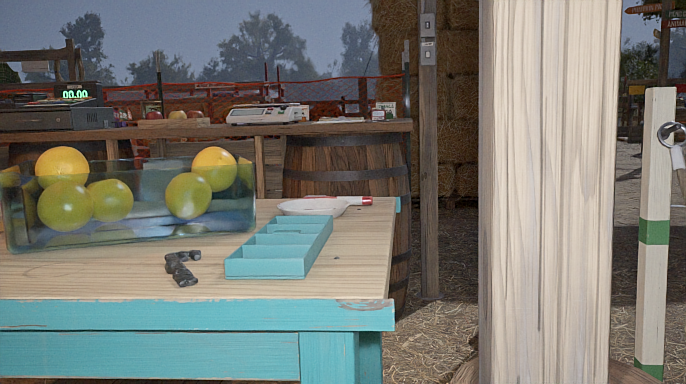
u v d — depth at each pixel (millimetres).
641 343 1096
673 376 2116
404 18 5325
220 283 643
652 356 1092
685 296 2949
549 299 446
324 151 2496
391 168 2557
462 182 5475
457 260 3748
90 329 612
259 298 594
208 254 775
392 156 2571
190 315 598
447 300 2992
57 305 611
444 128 5413
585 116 424
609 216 432
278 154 3069
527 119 428
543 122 427
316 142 2507
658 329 1084
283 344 641
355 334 637
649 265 1068
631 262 3581
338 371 627
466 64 5330
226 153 1043
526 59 422
